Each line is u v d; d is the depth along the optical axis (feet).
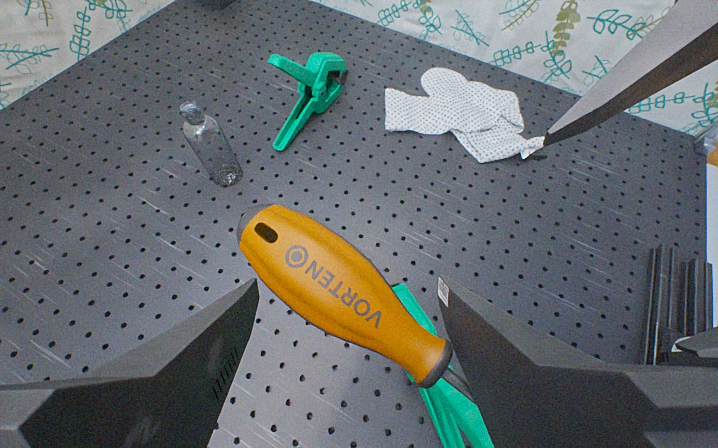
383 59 1.865
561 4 1.506
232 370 0.330
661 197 1.474
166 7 2.025
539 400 0.229
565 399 0.205
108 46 1.818
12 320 1.098
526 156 1.490
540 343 0.256
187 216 1.319
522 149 1.479
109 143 1.484
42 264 1.197
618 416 0.169
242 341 0.352
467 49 1.886
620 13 1.429
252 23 1.981
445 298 0.379
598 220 1.394
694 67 0.345
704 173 1.549
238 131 1.552
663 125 1.698
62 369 1.034
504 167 1.514
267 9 2.061
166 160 1.451
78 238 1.252
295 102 1.665
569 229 1.366
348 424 0.994
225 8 2.047
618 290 1.243
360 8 2.010
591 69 1.657
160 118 1.572
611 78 0.295
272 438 0.969
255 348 1.088
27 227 1.266
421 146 1.556
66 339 1.077
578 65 1.671
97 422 0.177
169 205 1.340
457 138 1.570
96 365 1.043
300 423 0.990
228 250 1.255
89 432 0.173
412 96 1.709
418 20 1.892
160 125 1.550
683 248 1.345
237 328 0.339
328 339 1.112
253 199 1.371
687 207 1.447
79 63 1.739
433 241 1.311
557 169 1.522
